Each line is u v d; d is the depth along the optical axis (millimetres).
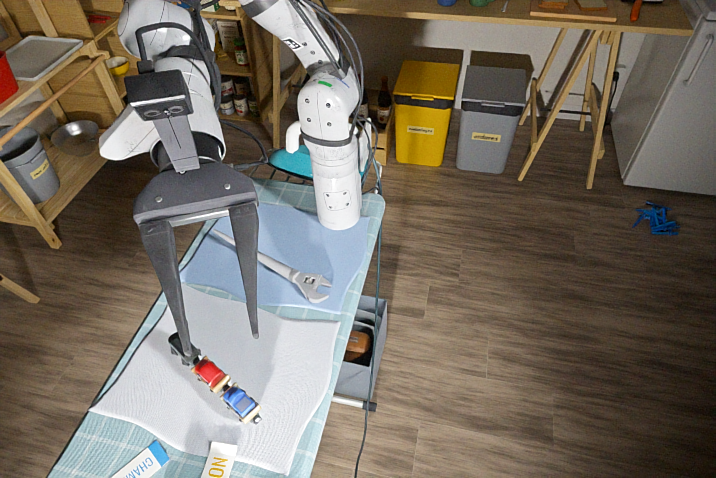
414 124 2292
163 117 397
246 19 2374
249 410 723
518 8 1835
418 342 1783
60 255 2136
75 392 1695
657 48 2099
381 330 1599
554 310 1857
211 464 703
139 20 514
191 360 793
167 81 364
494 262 2026
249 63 2506
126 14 518
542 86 2605
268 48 2684
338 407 1627
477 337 1789
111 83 2335
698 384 1638
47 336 1855
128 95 359
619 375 1670
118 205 2345
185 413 757
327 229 1015
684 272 1958
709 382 1642
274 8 720
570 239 2098
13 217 2116
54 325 1888
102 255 2128
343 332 848
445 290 1938
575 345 1753
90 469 705
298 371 798
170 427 742
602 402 1608
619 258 2018
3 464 1538
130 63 2621
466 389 1654
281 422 742
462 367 1710
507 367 1704
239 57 2556
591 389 1639
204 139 480
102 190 2424
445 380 1679
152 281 2020
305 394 771
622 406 1596
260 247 988
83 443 731
